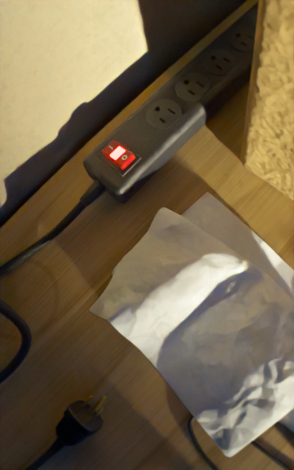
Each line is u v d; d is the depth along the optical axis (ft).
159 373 1.148
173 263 1.139
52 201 1.371
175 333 1.151
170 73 1.472
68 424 1.051
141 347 1.148
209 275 1.131
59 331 1.228
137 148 1.268
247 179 1.296
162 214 1.251
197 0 1.408
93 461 1.091
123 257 1.219
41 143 1.332
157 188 1.331
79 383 1.170
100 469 1.081
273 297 1.114
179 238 1.191
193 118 1.280
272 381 1.029
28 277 1.298
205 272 1.127
